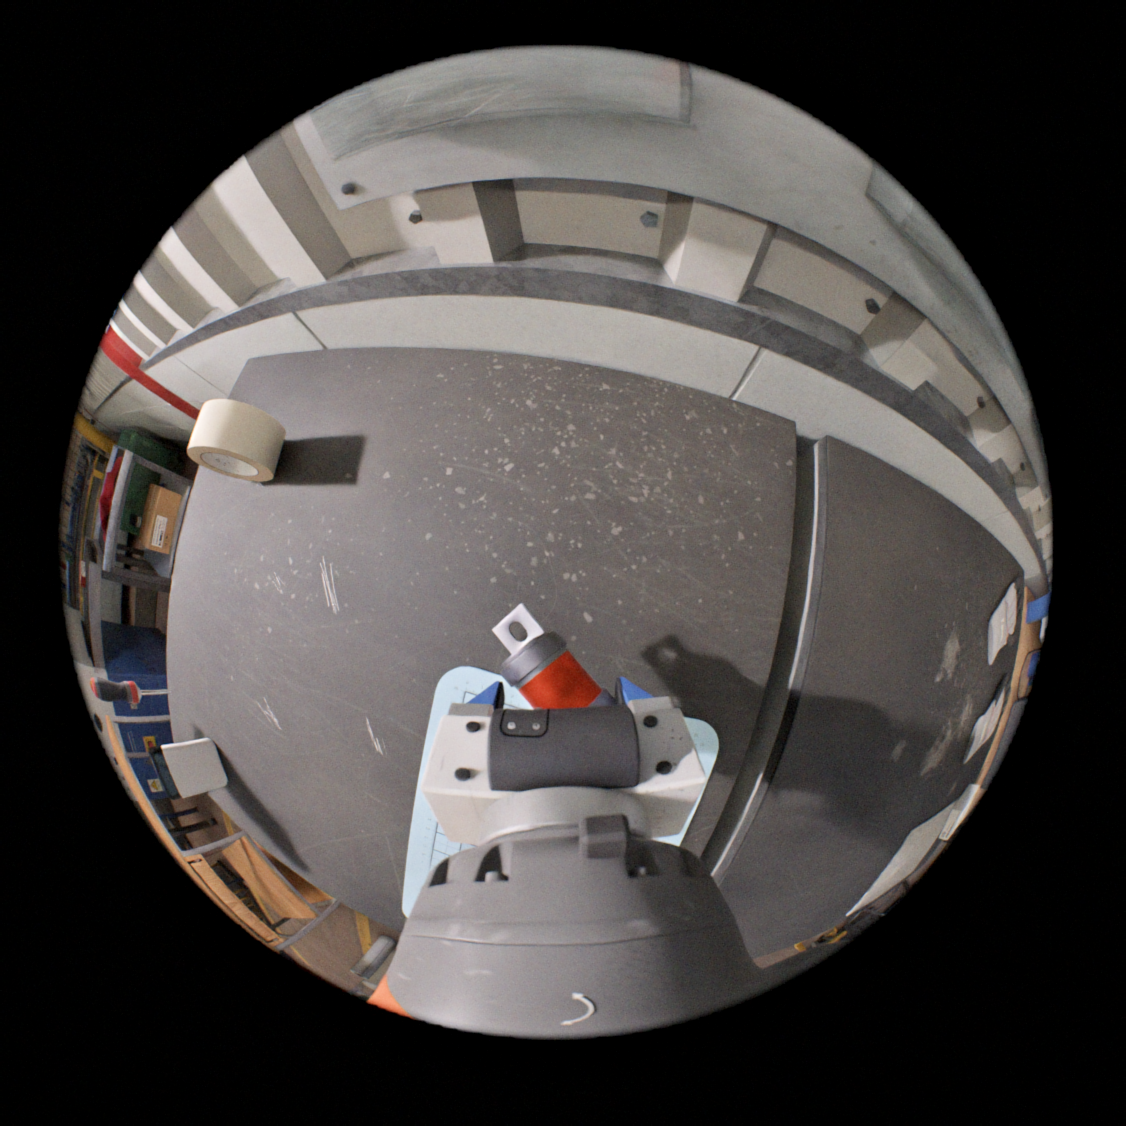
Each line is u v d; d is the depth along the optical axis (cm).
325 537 31.5
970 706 21.0
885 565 27.0
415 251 24.7
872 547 27.5
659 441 30.8
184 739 28.2
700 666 27.2
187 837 94.2
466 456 31.8
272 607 30.7
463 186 15.7
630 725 11.8
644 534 29.4
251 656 29.9
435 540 30.6
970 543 25.7
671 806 11.2
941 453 22.8
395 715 28.0
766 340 23.2
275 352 39.1
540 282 24.4
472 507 30.9
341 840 25.4
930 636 24.8
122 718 37.5
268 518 32.6
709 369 29.6
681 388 31.7
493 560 29.9
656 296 23.0
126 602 140.7
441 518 30.9
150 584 92.3
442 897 5.7
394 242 24.0
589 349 32.0
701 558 28.8
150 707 76.3
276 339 35.6
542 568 29.5
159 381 47.1
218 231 13.9
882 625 26.0
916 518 27.4
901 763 22.2
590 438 31.3
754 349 24.9
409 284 26.0
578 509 30.2
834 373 22.8
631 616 28.3
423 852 24.9
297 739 27.9
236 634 30.5
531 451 31.4
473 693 27.7
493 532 30.3
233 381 49.5
